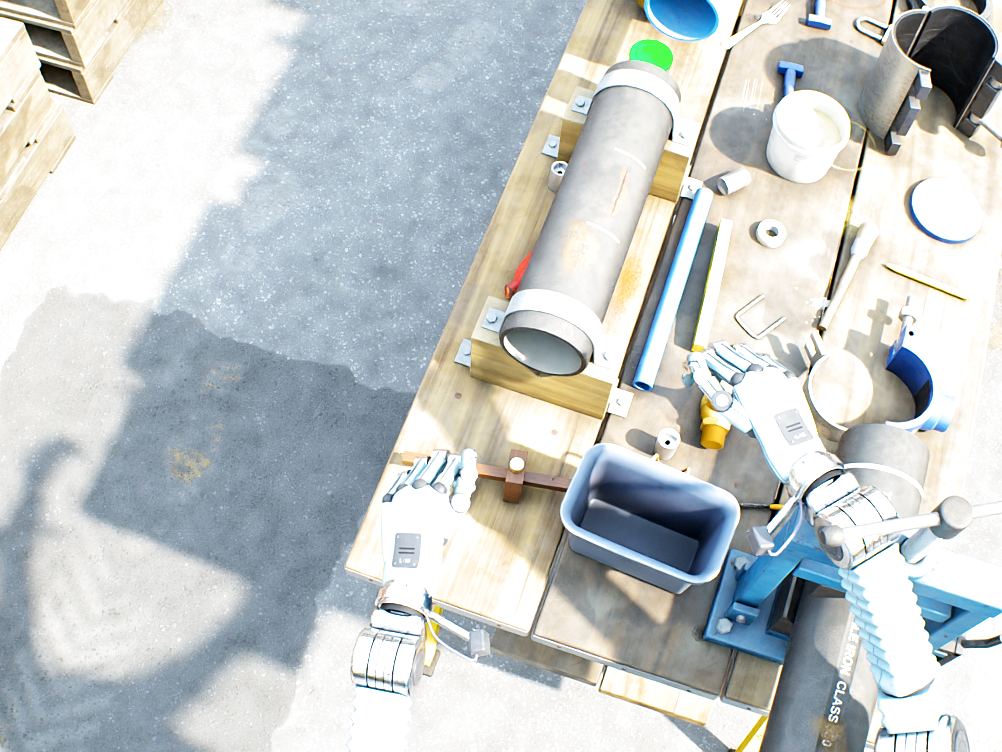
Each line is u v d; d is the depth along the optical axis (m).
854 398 1.693
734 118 1.909
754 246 1.800
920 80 1.728
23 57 2.458
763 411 1.216
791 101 1.825
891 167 1.881
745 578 1.472
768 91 1.938
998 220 1.846
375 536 1.576
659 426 1.662
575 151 1.639
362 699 1.233
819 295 1.767
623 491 1.553
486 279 1.755
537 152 1.860
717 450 1.650
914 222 1.835
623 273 1.768
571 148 1.797
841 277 1.768
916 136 1.913
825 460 1.182
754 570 1.421
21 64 2.460
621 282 1.761
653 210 1.821
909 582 1.161
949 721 1.181
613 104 1.644
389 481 1.611
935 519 1.108
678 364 1.706
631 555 1.434
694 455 1.645
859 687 1.321
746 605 1.479
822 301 1.762
